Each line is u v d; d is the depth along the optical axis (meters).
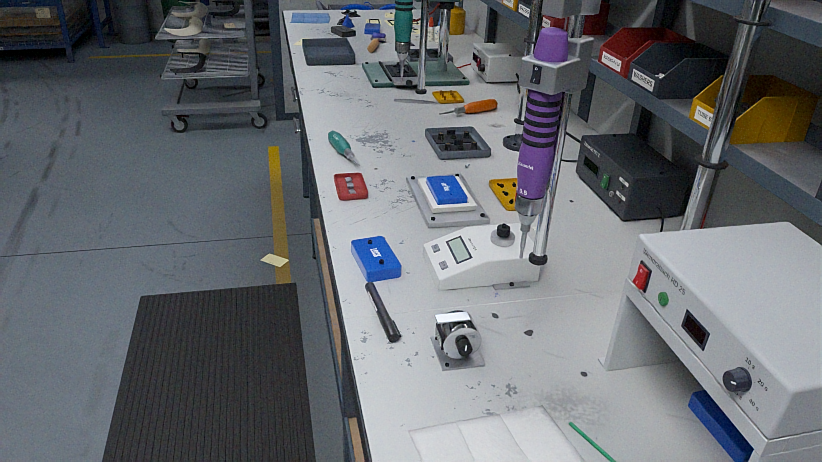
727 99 0.805
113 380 2.052
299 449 1.839
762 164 0.855
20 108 4.156
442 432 0.761
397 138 1.550
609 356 0.850
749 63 0.778
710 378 0.644
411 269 1.061
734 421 0.611
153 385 2.029
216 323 2.311
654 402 0.816
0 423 1.872
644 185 1.190
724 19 1.158
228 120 4.078
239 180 3.340
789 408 0.549
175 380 2.053
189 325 2.299
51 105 4.220
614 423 0.783
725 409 0.623
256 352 2.191
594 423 0.782
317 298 2.481
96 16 5.334
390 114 1.693
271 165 3.513
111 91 4.498
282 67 3.936
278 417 1.941
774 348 0.583
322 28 2.508
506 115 1.721
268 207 3.098
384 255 1.056
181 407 1.958
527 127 0.661
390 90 1.867
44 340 2.203
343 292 0.998
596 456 0.738
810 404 0.553
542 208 0.712
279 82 3.977
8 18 5.140
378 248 1.074
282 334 2.274
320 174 1.361
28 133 3.794
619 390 0.833
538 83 0.623
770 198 1.084
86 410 1.936
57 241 2.762
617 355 0.850
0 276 2.519
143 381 2.045
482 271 1.009
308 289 2.530
